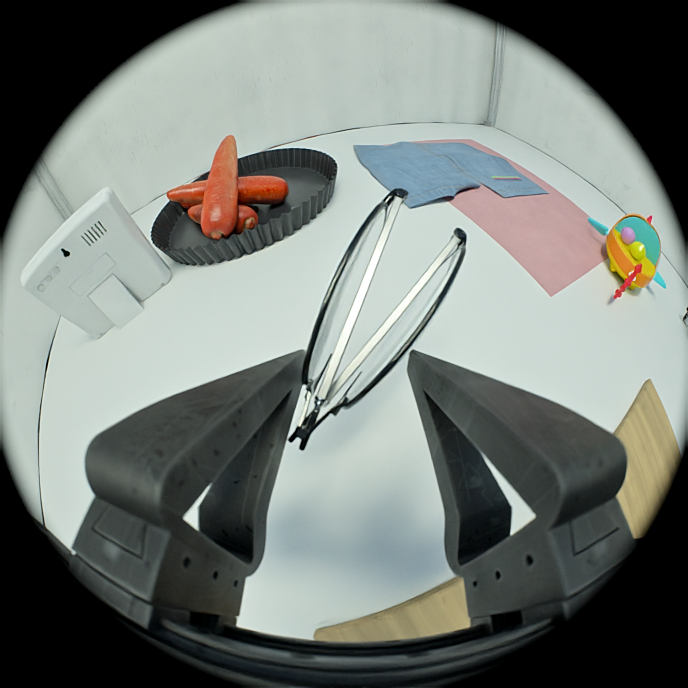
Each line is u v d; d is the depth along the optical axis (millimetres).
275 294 234
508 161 381
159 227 302
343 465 158
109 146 270
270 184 279
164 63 198
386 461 157
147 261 220
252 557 51
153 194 421
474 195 301
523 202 295
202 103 316
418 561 121
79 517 128
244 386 59
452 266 81
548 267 227
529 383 170
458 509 54
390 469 154
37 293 130
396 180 320
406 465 154
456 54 336
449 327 201
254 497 58
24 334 191
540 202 298
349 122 481
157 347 218
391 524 136
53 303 154
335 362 86
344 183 331
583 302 201
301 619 103
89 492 144
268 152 369
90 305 197
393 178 325
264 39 242
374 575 119
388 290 224
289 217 249
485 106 497
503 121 506
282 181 289
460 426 56
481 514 52
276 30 230
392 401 176
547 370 173
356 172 349
